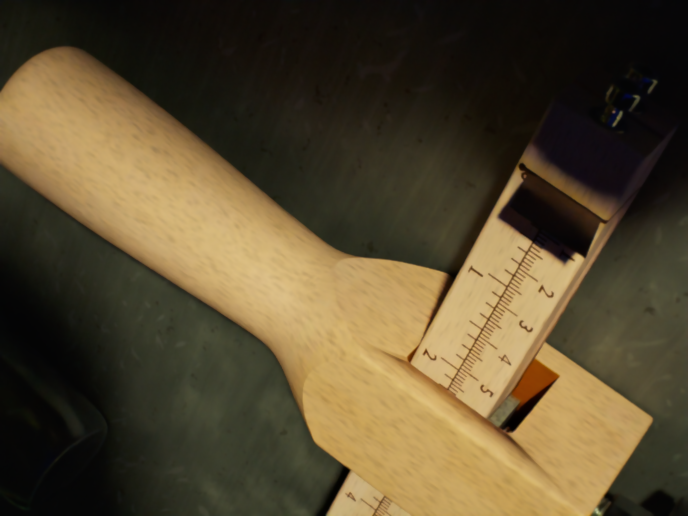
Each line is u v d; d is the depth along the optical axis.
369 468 0.281
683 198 0.263
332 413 0.280
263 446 0.361
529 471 0.260
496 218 0.252
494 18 0.269
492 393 0.271
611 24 0.255
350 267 0.290
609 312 0.283
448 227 0.297
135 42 0.325
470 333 0.267
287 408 0.349
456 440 0.264
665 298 0.274
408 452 0.273
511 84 0.273
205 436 0.372
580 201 0.241
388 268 0.295
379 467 0.279
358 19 0.287
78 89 0.303
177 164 0.296
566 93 0.238
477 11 0.270
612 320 0.284
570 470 0.264
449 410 0.265
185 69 0.320
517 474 0.260
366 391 0.272
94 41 0.332
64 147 0.299
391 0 0.280
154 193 0.294
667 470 0.292
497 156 0.282
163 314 0.360
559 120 0.236
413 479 0.275
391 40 0.285
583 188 0.239
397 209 0.303
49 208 0.368
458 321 0.268
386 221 0.306
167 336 0.363
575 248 0.229
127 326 0.371
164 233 0.294
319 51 0.296
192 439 0.376
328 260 0.290
